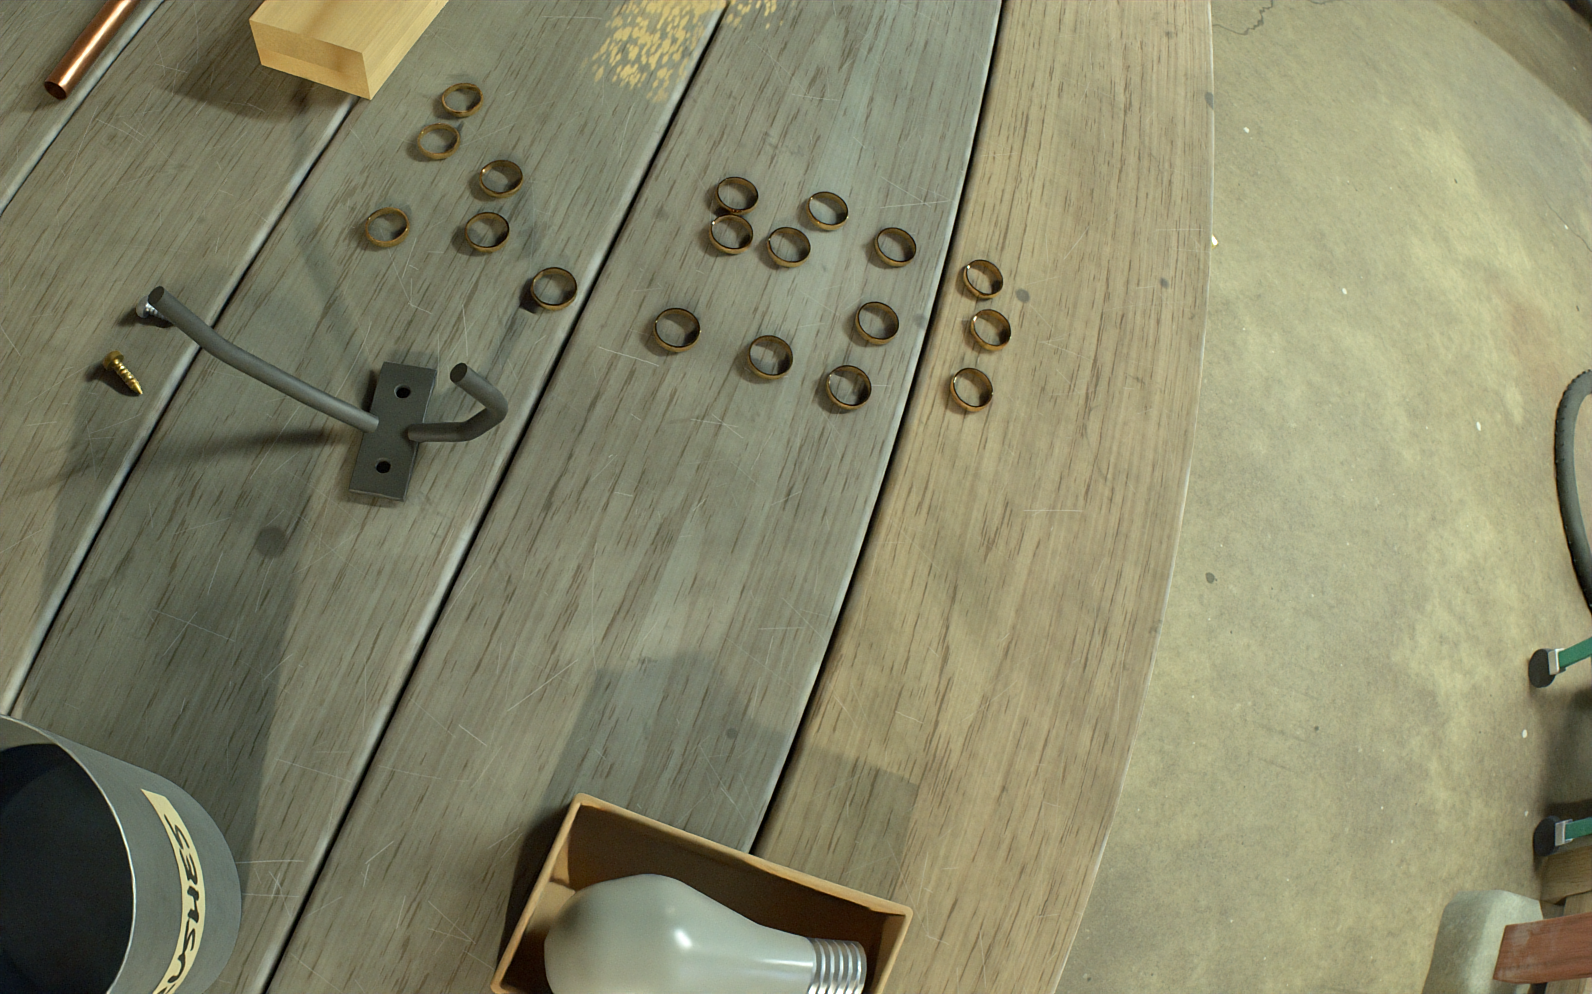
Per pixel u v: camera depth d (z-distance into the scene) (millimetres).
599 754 395
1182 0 555
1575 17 2029
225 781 390
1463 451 1416
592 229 478
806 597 417
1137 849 1206
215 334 392
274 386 413
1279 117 1679
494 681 406
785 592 418
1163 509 430
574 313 465
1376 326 1507
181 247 477
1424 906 1128
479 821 386
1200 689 1283
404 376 446
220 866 355
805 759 394
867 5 536
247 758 394
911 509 430
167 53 523
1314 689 1274
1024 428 444
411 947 368
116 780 299
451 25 526
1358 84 1740
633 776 392
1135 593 416
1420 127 1710
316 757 394
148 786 332
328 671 407
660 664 408
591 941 317
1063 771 389
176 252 476
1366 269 1552
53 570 420
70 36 532
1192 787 1233
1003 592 417
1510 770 1194
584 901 331
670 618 414
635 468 437
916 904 371
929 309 466
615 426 444
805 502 432
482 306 464
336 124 505
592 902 329
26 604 414
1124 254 479
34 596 416
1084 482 434
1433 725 1238
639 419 445
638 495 433
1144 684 401
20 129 507
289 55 501
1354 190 1622
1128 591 416
